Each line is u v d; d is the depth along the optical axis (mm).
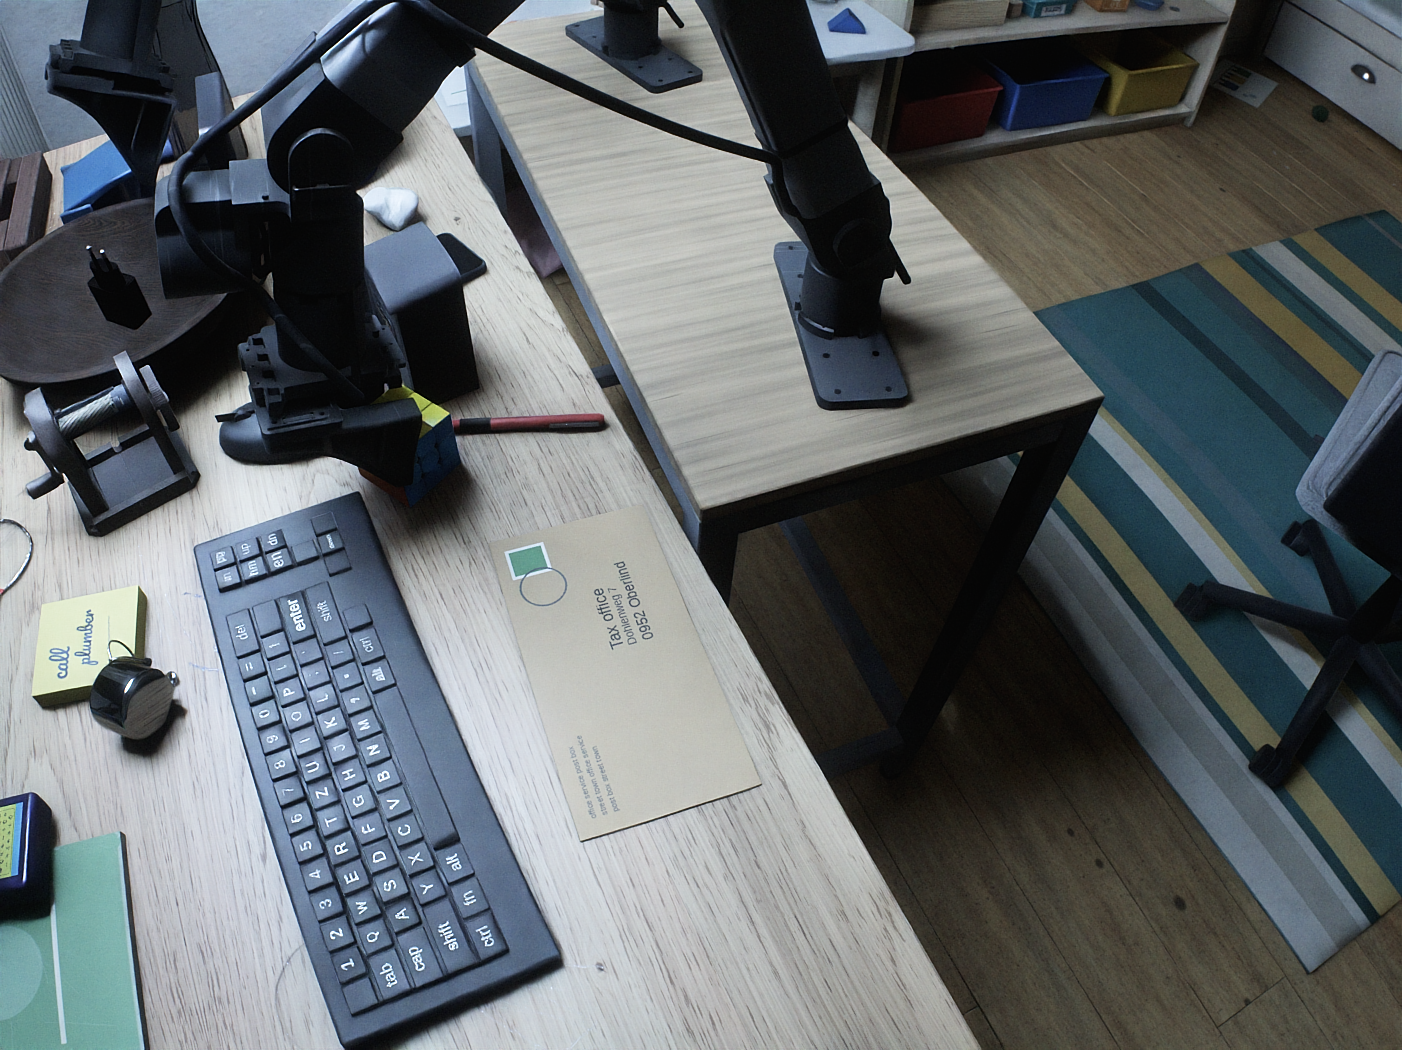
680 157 942
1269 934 1198
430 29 461
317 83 455
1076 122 2441
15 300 771
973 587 977
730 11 509
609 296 803
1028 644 1498
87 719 585
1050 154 2431
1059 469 814
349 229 539
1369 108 2641
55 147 1740
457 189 958
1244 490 1705
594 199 892
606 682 617
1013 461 1728
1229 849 1274
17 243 846
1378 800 1314
